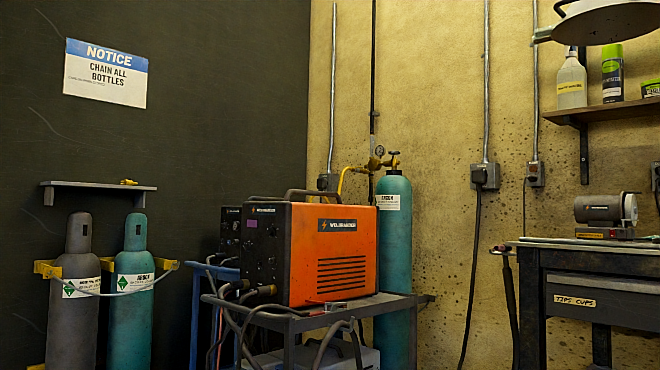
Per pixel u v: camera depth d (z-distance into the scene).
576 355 1.737
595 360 1.574
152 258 1.972
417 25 2.373
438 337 2.160
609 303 0.999
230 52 2.515
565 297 1.062
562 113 1.609
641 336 1.596
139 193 2.065
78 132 1.940
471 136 2.111
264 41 2.692
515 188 1.948
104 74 2.021
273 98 2.727
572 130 1.803
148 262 1.936
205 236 2.363
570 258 1.061
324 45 2.874
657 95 1.453
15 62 1.784
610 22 1.274
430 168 2.256
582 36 1.310
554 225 1.826
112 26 2.058
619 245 1.002
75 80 1.934
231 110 2.507
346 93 2.706
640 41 1.659
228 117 2.491
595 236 1.360
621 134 1.682
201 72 2.380
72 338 1.709
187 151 2.306
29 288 1.791
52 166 1.865
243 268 1.668
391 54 2.483
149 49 2.180
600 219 1.377
